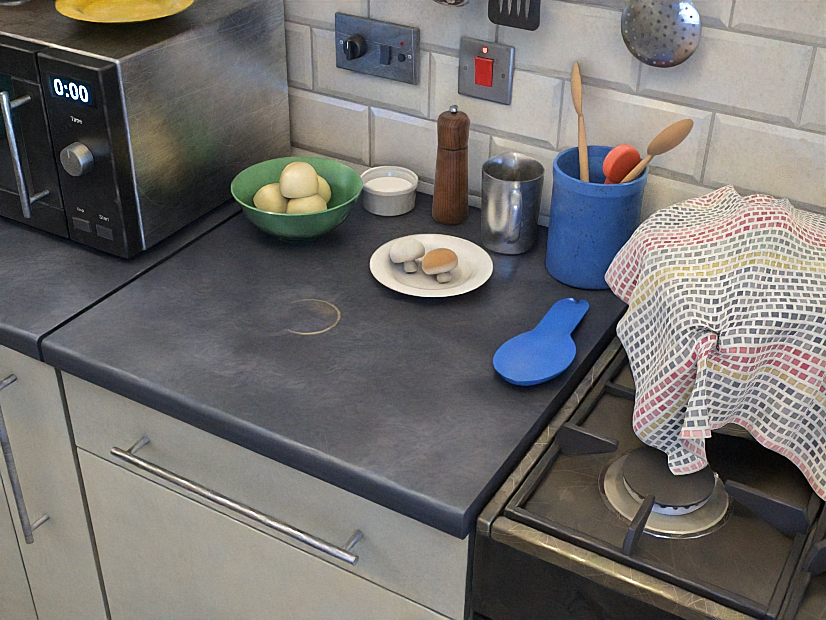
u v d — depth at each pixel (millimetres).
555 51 1463
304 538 1204
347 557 1180
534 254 1532
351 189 1576
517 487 1138
